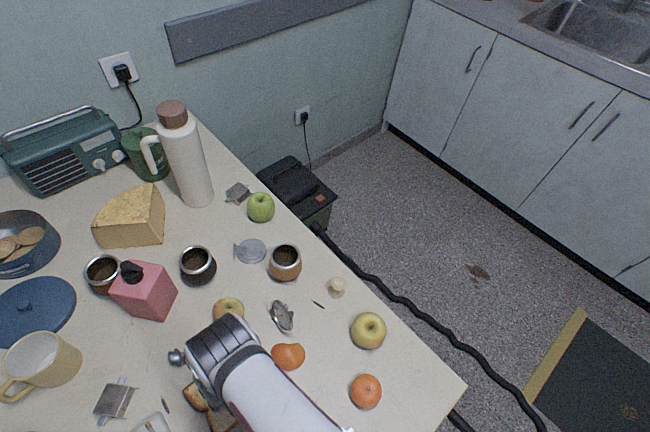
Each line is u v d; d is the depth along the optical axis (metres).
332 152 2.116
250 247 0.883
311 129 1.842
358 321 0.743
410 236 1.871
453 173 2.156
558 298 1.722
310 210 1.541
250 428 0.293
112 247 0.858
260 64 1.342
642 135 1.317
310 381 0.720
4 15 0.794
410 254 1.803
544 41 1.381
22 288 0.771
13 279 0.798
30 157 0.845
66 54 0.906
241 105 1.408
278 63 1.400
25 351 0.656
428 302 1.650
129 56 0.994
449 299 1.669
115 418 0.656
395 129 2.333
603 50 1.634
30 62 0.870
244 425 0.301
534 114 1.551
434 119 1.961
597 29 1.617
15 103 0.902
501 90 1.604
